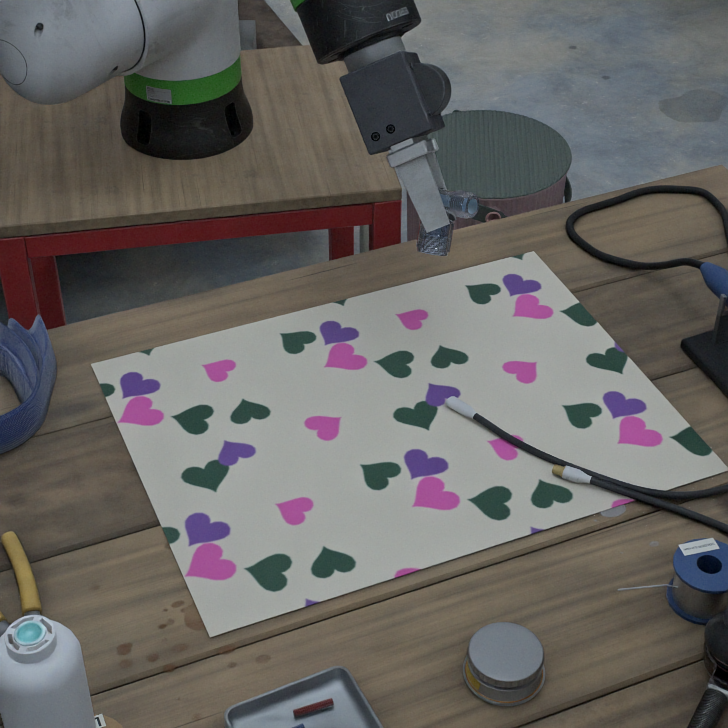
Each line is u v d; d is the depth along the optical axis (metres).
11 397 1.328
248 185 1.586
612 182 3.207
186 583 1.149
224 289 1.457
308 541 1.184
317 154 1.637
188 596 1.141
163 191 1.577
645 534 1.193
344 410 1.311
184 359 1.368
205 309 1.431
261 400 1.322
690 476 1.244
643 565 1.166
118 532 1.196
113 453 1.269
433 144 1.295
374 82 1.242
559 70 3.612
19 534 1.193
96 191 1.577
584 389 1.334
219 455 1.264
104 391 1.332
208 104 1.605
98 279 2.924
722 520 1.205
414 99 1.237
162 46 1.503
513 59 3.658
